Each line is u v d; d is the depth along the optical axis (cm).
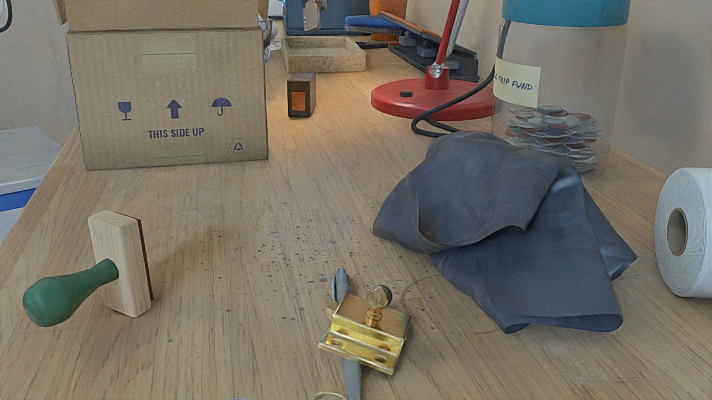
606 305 38.1
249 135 66.0
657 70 65.3
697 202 39.6
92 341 37.9
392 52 124.6
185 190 59.5
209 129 64.9
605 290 39.0
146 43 60.9
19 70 202.3
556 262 41.0
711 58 58.1
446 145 48.2
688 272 40.5
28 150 119.3
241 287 43.7
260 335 38.6
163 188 59.9
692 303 42.3
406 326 36.7
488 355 37.0
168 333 38.7
